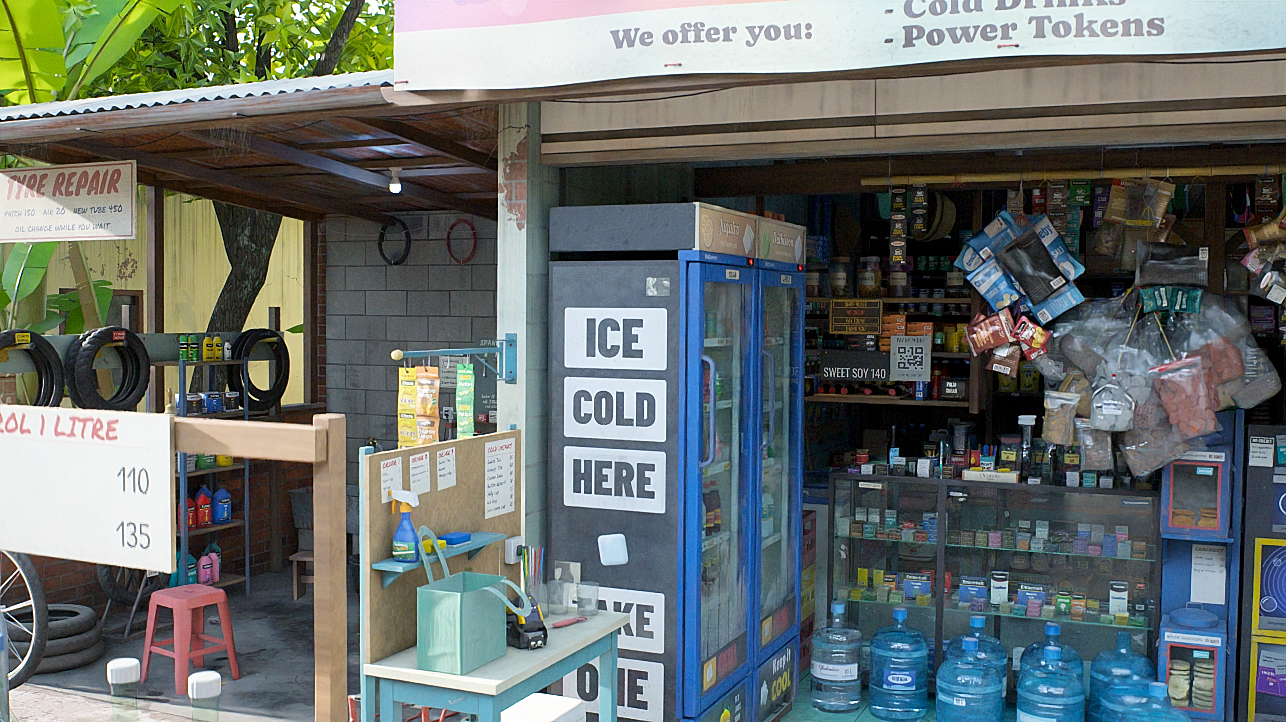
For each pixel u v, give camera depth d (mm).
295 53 11070
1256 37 3102
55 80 7676
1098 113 3832
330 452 1253
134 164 5525
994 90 3949
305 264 8915
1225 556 5139
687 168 6000
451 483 3970
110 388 8270
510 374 4587
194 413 7324
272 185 7552
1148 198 5053
